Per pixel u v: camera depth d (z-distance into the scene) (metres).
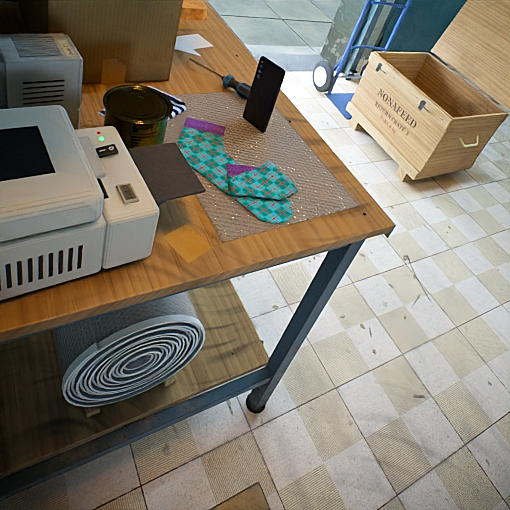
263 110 0.968
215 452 1.207
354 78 3.288
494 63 2.488
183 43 1.206
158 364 1.014
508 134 3.322
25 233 0.501
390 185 2.388
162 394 1.074
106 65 0.939
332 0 4.576
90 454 0.960
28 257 0.526
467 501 1.297
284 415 1.332
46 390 1.011
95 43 0.897
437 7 3.410
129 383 1.008
